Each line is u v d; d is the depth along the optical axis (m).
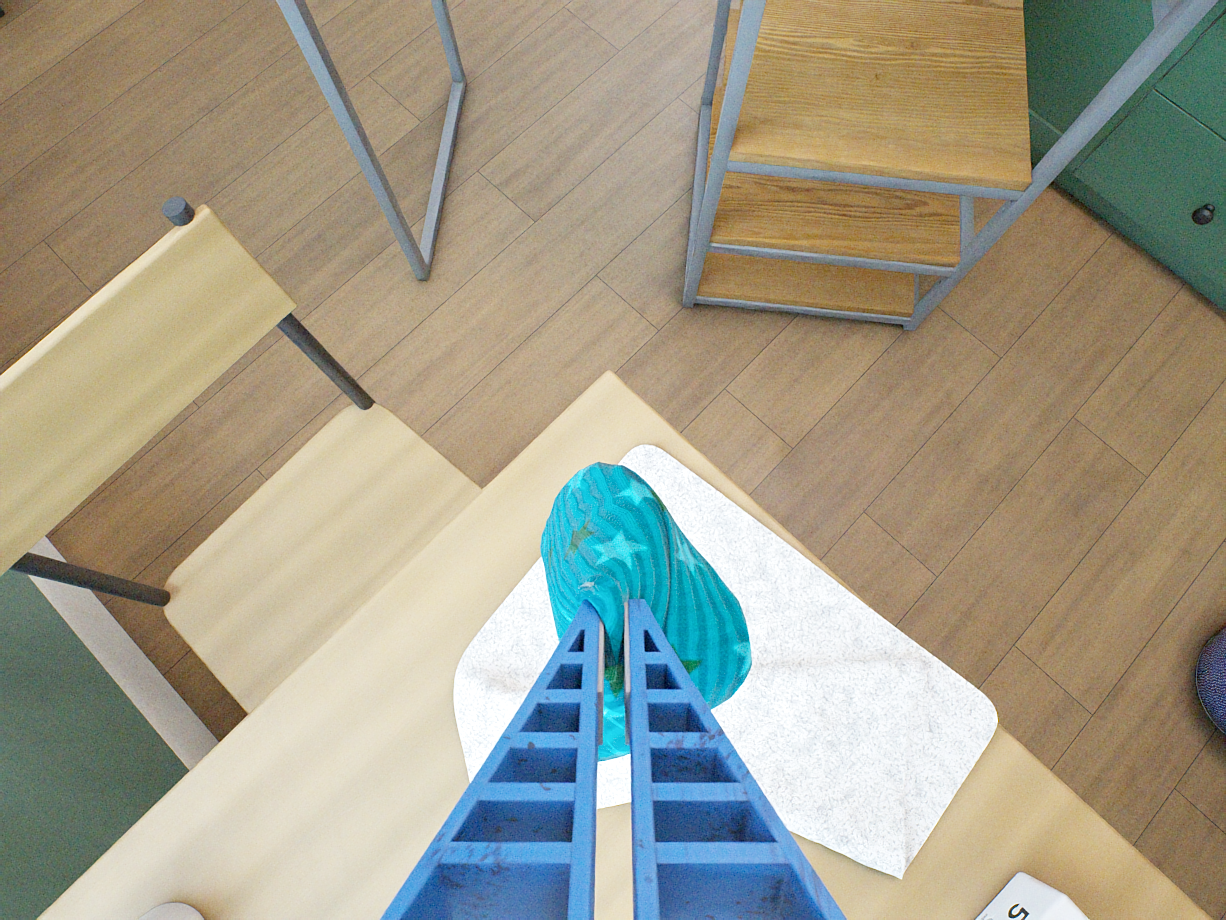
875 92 1.048
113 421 0.661
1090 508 1.387
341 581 0.891
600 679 0.150
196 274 0.632
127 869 0.553
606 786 0.563
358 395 0.911
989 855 0.560
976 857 0.560
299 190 1.542
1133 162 1.376
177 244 0.602
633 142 1.577
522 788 0.123
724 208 1.249
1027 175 1.016
